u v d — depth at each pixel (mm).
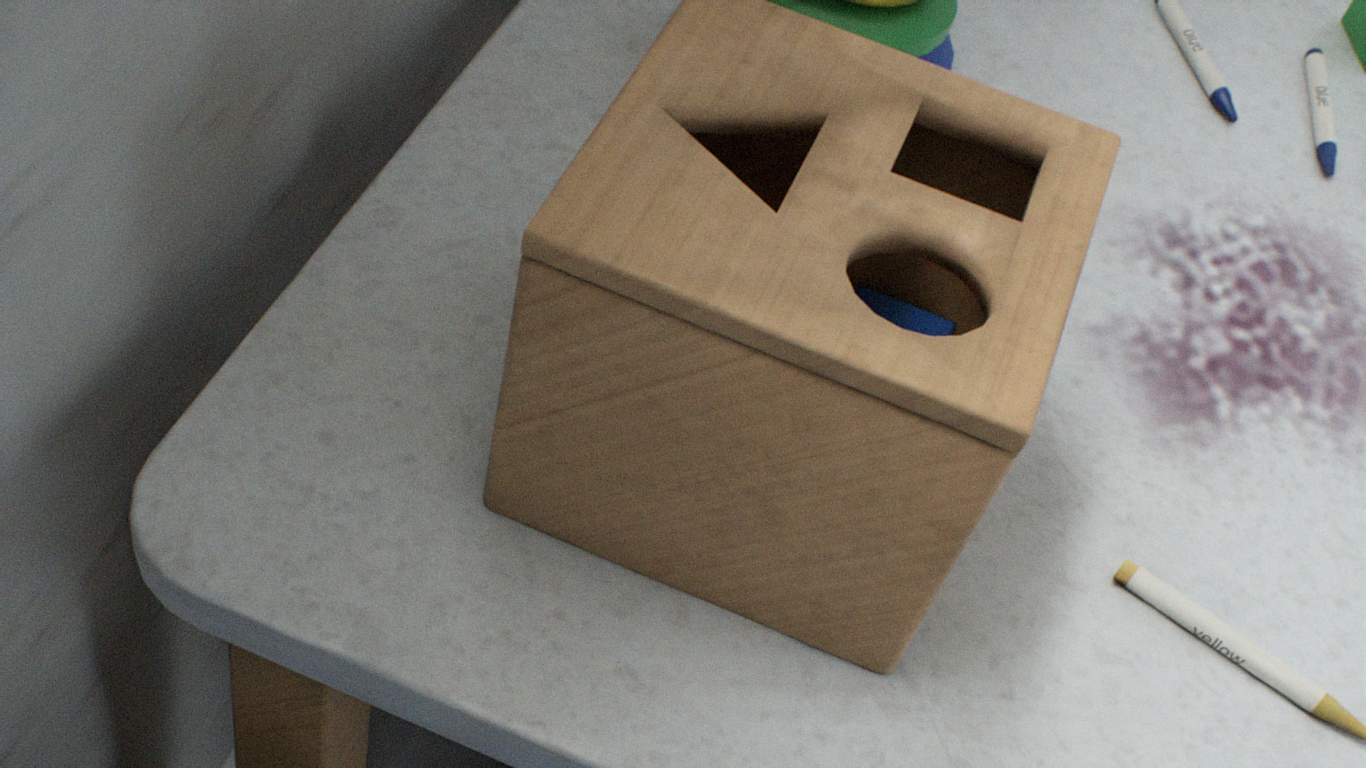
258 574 460
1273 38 732
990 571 508
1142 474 546
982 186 489
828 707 465
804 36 469
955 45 685
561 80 624
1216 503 543
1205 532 534
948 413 388
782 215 417
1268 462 560
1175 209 640
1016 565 511
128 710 669
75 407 511
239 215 573
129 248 502
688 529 458
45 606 550
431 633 458
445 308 538
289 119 581
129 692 662
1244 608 516
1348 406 585
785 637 478
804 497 430
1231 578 523
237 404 497
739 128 448
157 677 687
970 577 505
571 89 622
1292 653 508
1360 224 655
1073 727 476
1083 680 487
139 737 696
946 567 430
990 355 398
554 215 402
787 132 452
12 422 476
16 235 436
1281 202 655
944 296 525
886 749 460
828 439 410
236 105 534
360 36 613
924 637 487
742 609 476
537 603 471
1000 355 399
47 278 461
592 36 645
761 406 411
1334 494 555
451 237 560
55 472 516
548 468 462
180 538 463
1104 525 528
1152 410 566
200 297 569
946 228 425
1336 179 672
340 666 453
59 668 583
